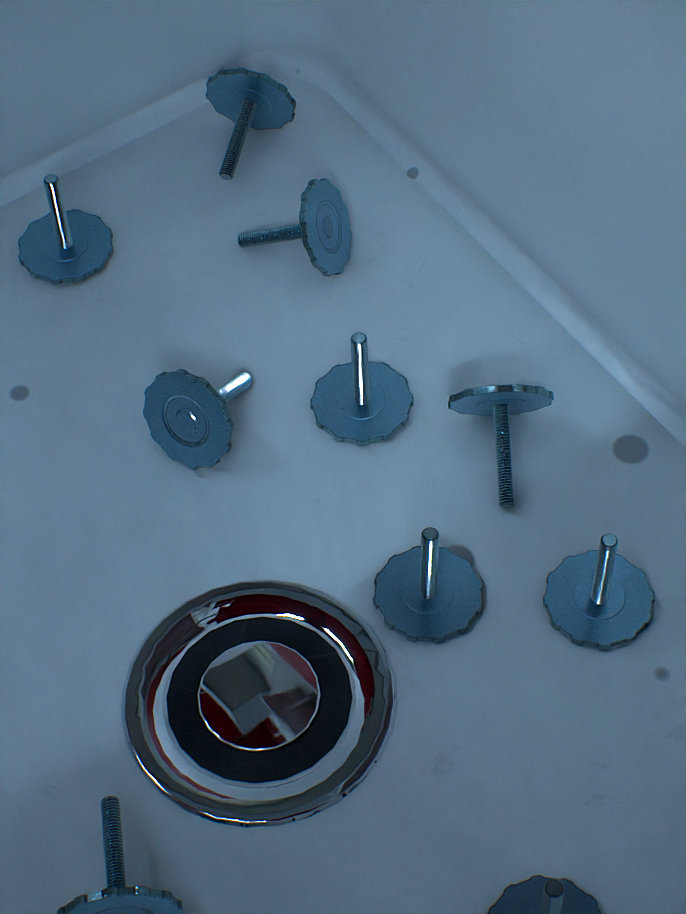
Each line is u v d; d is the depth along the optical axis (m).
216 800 0.592
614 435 0.672
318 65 0.783
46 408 0.686
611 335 0.691
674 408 0.674
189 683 0.617
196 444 0.661
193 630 0.628
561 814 0.588
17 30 0.703
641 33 0.590
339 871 0.578
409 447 0.672
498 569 0.641
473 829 0.585
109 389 0.690
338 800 0.592
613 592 0.630
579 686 0.614
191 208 0.742
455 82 0.702
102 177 0.753
